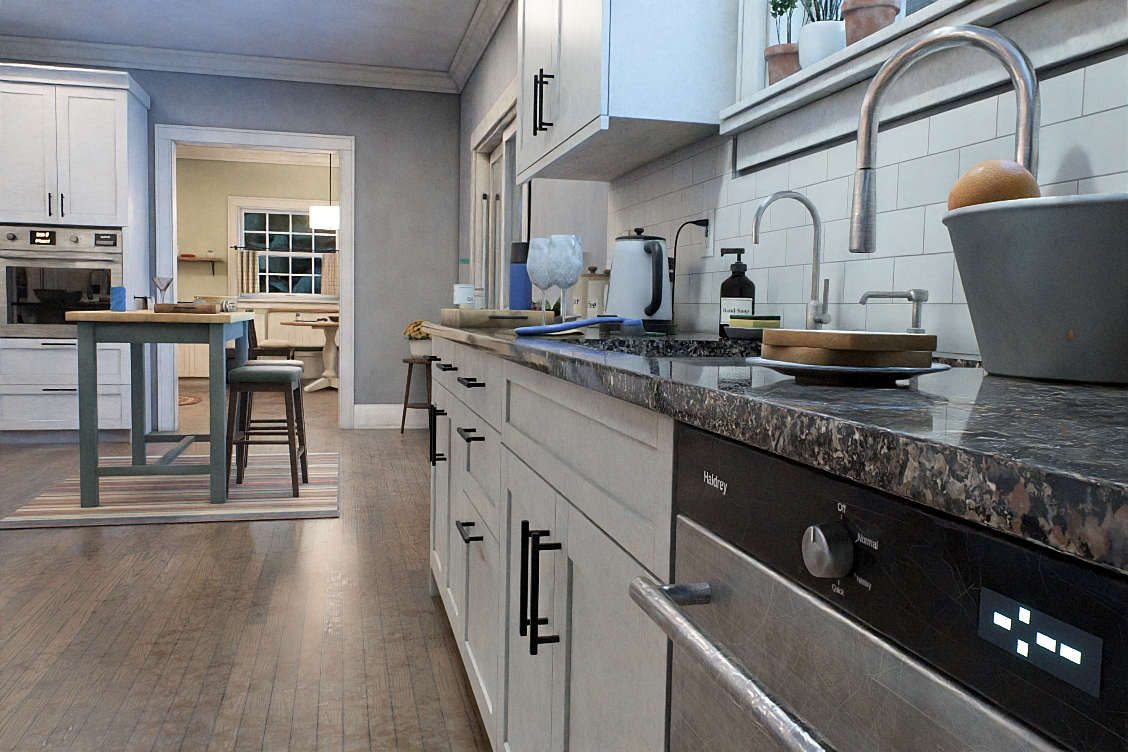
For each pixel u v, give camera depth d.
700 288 2.302
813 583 0.573
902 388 0.679
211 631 2.676
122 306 4.443
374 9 5.507
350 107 6.885
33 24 5.955
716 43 2.086
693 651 0.607
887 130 1.513
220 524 3.958
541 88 2.468
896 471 0.425
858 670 0.523
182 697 2.228
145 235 6.498
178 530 3.840
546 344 1.352
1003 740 0.408
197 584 3.116
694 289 2.341
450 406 2.484
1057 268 0.751
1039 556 0.388
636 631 0.912
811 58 1.707
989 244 0.798
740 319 1.782
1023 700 0.396
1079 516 0.319
